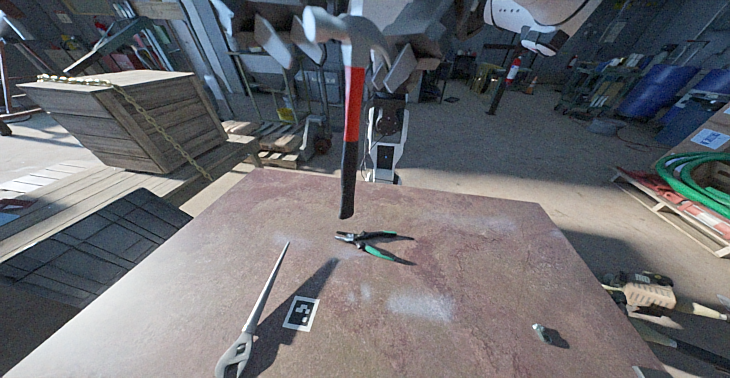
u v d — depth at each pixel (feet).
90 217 3.054
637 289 3.409
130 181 4.208
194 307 1.391
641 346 1.287
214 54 13.811
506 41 21.873
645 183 6.267
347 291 1.508
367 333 1.299
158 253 1.716
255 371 1.138
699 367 3.052
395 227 2.029
